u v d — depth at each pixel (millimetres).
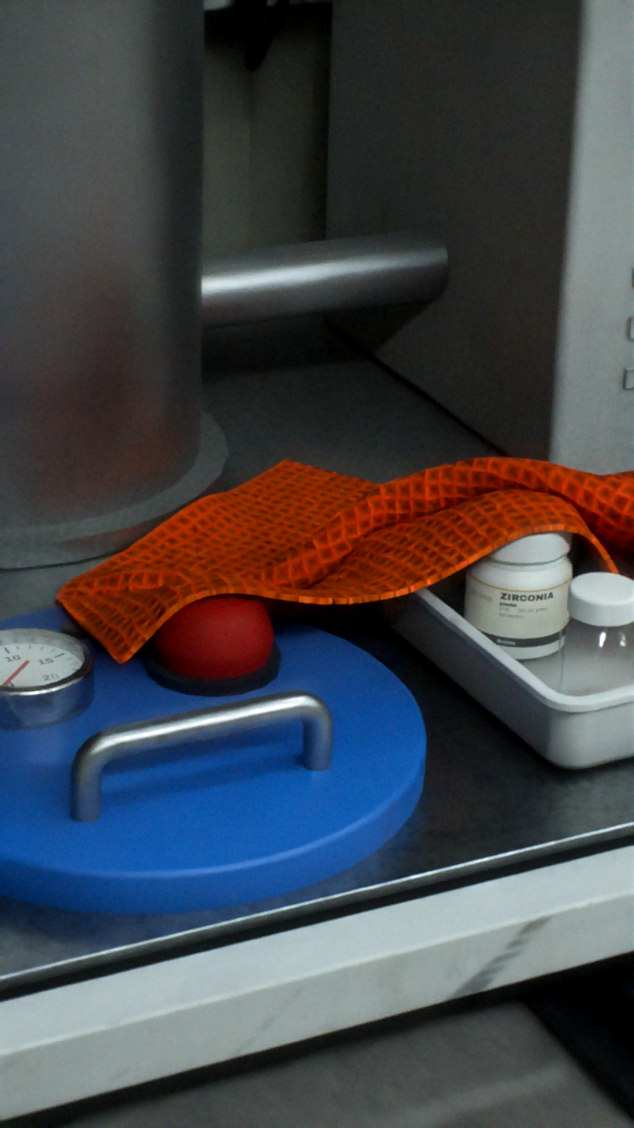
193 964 904
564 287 1242
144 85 1138
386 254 1334
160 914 922
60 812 952
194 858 925
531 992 1097
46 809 953
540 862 1216
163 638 1043
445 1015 1098
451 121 1319
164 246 1186
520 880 962
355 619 1150
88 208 1141
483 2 1266
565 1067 1066
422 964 924
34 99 1107
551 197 1237
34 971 889
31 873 921
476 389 1343
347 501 1266
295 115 1641
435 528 1101
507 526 1080
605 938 961
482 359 1331
